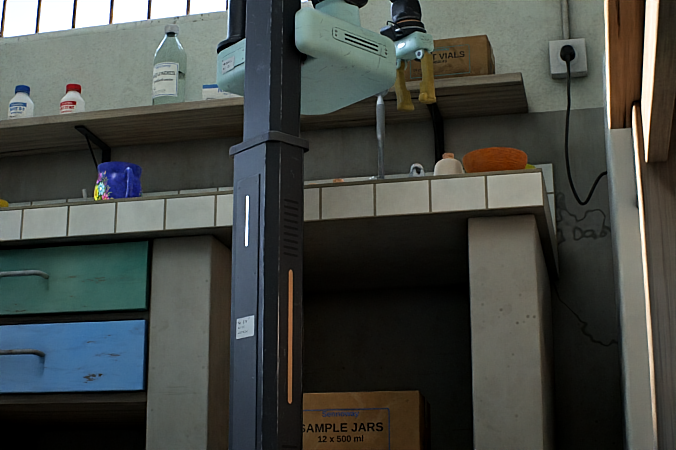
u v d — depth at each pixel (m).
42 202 2.926
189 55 2.951
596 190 2.624
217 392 2.171
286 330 1.828
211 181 2.845
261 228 1.868
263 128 1.934
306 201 2.129
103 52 3.012
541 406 1.979
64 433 2.761
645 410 1.927
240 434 1.812
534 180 2.043
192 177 2.859
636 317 1.970
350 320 2.675
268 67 1.954
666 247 1.345
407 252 2.340
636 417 1.927
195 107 2.680
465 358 2.593
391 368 2.625
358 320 2.671
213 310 2.180
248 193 1.908
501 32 2.776
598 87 2.686
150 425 2.127
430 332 2.626
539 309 2.047
